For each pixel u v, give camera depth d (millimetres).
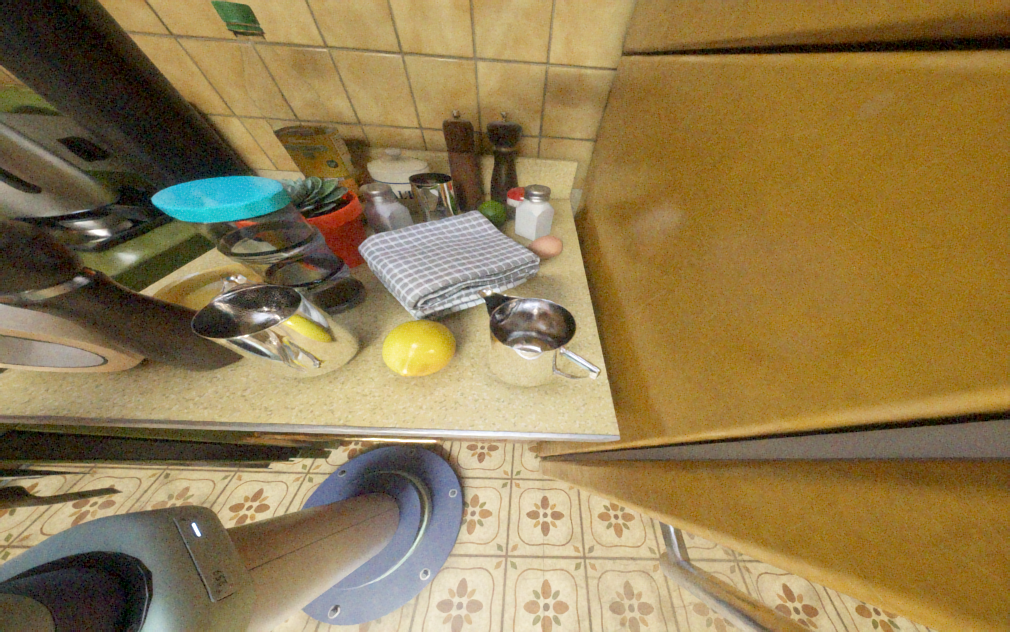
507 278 306
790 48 130
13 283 135
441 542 732
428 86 421
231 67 406
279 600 328
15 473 404
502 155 434
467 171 440
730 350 137
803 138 109
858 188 89
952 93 71
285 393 227
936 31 76
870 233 85
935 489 69
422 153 496
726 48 164
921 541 70
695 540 797
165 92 238
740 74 145
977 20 68
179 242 441
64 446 352
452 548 728
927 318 72
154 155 252
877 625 693
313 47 385
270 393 226
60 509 768
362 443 940
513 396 236
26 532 730
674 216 198
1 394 213
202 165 275
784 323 110
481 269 275
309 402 222
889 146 82
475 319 302
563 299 335
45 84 203
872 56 90
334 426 209
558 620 669
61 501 432
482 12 350
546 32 364
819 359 97
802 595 725
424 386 239
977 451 69
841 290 92
